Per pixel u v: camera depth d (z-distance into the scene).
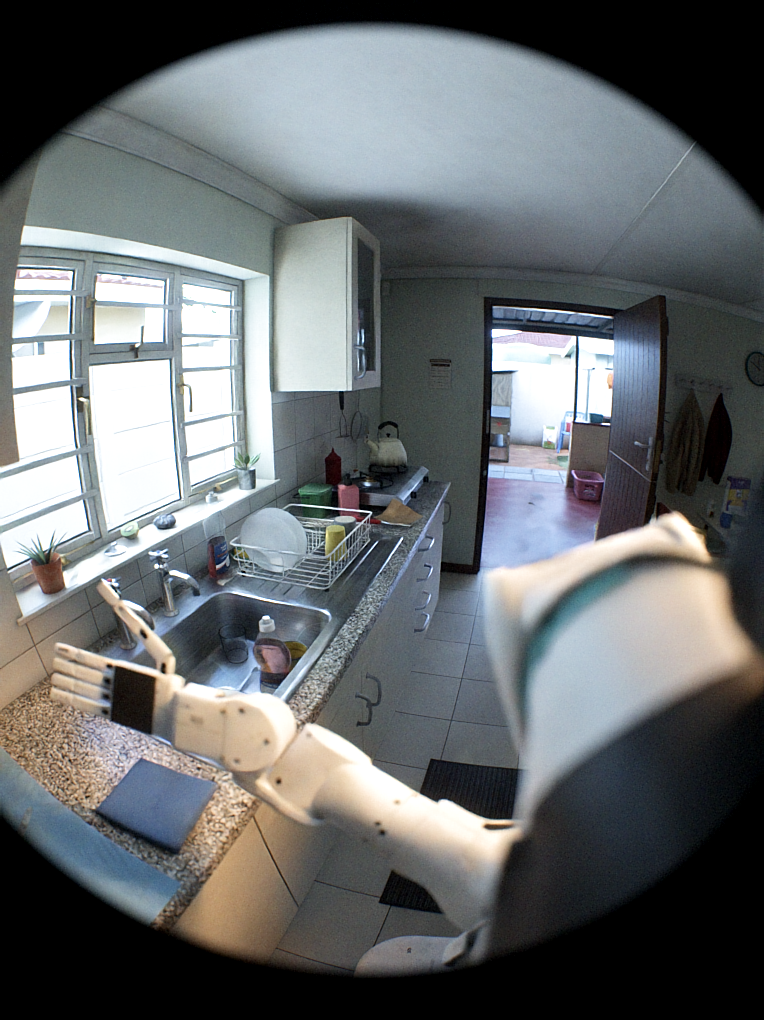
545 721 0.116
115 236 0.805
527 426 8.900
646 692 0.084
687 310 2.245
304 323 1.594
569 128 0.735
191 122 0.727
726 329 2.166
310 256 1.503
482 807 1.307
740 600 0.054
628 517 2.224
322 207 1.565
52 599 0.782
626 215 1.261
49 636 0.769
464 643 2.435
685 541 0.197
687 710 0.066
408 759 1.599
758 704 0.054
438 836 0.287
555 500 5.153
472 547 3.257
